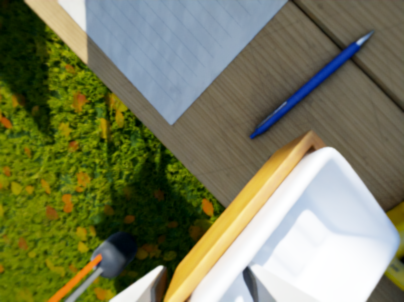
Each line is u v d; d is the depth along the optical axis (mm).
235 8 226
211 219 1146
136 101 281
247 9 223
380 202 234
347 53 203
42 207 1471
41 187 1405
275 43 225
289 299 71
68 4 274
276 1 215
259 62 233
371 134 221
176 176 1155
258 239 104
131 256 1246
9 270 1737
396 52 201
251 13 223
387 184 228
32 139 1362
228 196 279
